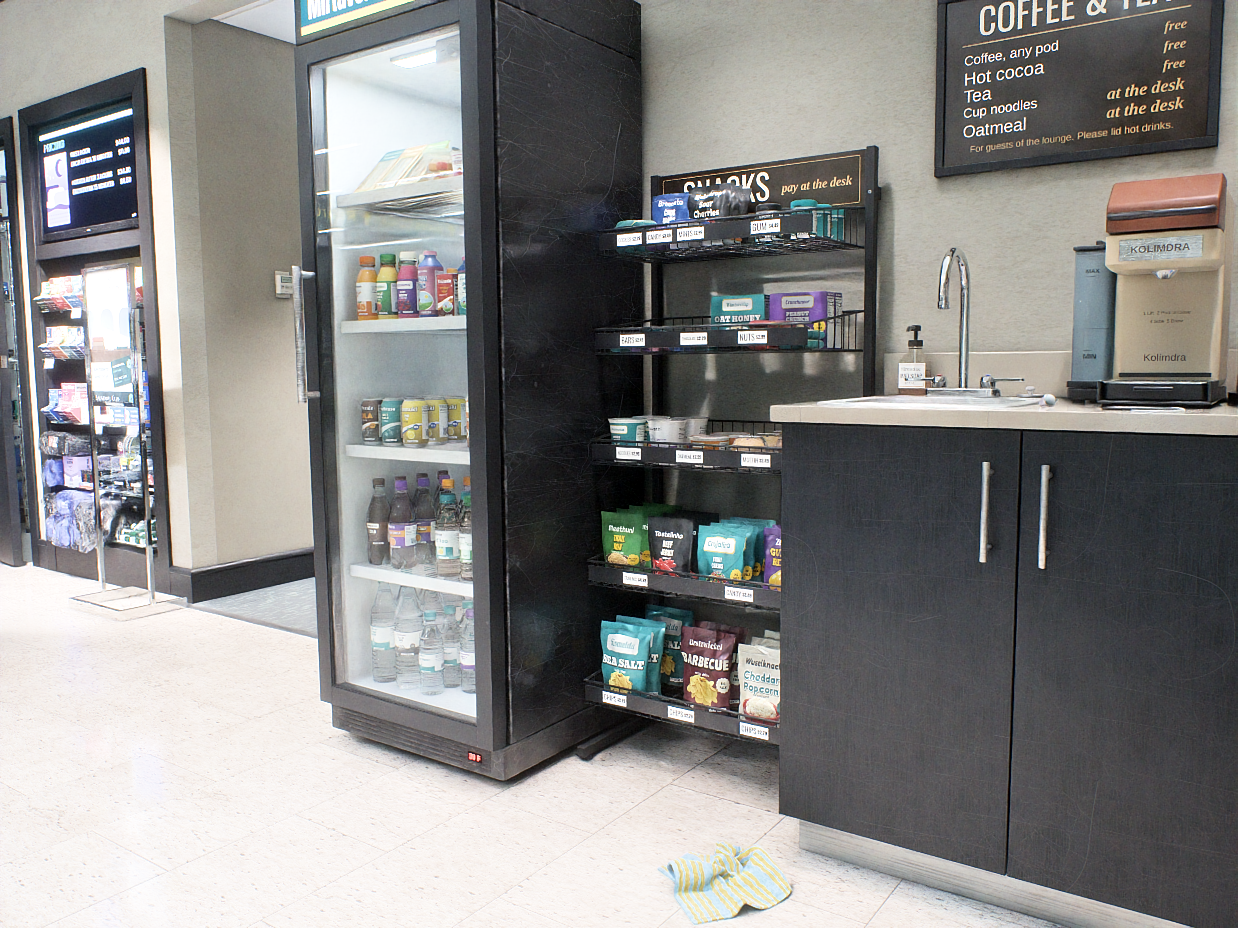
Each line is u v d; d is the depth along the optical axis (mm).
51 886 1905
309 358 2521
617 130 2539
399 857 2013
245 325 4337
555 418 2392
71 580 4659
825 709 1885
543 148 2303
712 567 2261
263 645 3550
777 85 2463
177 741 2646
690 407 2693
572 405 2444
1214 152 1942
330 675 2587
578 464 2476
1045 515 1583
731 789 2320
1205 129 1938
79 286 4502
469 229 2165
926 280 2293
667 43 2632
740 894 1852
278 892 1881
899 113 2294
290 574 4579
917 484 1743
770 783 2351
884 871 1930
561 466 2420
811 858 1993
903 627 1781
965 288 2071
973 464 1684
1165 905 1569
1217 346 1721
